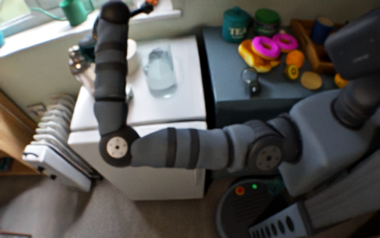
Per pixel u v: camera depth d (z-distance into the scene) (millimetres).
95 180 1554
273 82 669
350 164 328
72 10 788
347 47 206
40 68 1058
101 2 892
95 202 1476
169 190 1178
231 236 1055
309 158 344
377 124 318
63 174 1138
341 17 734
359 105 280
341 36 207
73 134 716
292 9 750
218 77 707
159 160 368
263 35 748
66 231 1404
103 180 1545
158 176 974
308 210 469
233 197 1146
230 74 707
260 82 675
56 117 1081
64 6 764
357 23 183
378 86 243
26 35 936
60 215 1464
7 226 1475
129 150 358
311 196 485
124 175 965
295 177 408
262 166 379
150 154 361
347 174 334
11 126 1265
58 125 1077
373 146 303
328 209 386
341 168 335
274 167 385
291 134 363
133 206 1428
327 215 392
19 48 885
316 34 691
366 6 653
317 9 727
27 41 898
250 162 376
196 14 819
